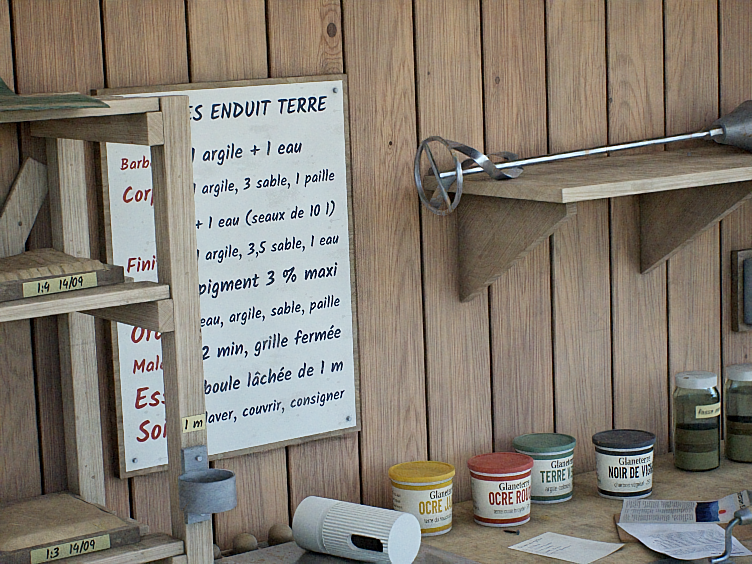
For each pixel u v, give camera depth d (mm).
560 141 3162
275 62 2805
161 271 2333
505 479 2914
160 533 2405
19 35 2553
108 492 2711
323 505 2653
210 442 2779
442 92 3000
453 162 3029
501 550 2807
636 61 3248
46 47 2579
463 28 3012
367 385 2972
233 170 2754
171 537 2385
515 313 3142
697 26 3328
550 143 3151
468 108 3036
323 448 2933
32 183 2566
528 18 3091
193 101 2701
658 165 3025
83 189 2569
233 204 2760
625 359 3307
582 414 3258
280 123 2794
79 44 2609
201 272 2739
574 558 2750
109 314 2421
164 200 2304
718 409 3221
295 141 2814
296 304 2846
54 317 2630
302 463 2912
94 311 2456
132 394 2691
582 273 3224
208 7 2726
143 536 2395
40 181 2573
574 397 3243
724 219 3421
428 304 3028
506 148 3092
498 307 3118
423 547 2686
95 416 2617
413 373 3025
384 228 2959
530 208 2885
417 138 2989
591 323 3249
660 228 3248
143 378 2699
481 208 2987
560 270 3192
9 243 2555
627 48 3232
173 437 2360
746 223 3457
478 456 2994
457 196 2801
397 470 2926
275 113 2787
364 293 2949
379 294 2967
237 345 2790
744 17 3397
